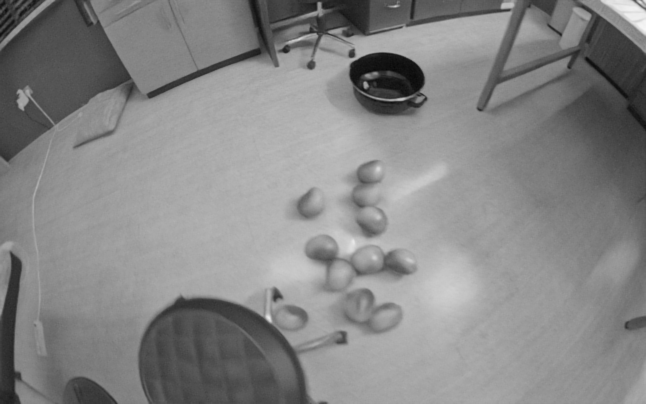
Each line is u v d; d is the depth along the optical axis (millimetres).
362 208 899
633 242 675
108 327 594
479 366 557
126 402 395
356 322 708
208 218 948
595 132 1123
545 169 1007
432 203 961
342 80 1422
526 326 611
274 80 1452
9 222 778
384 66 1413
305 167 1089
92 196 989
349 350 648
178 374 250
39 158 1168
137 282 749
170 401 212
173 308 336
